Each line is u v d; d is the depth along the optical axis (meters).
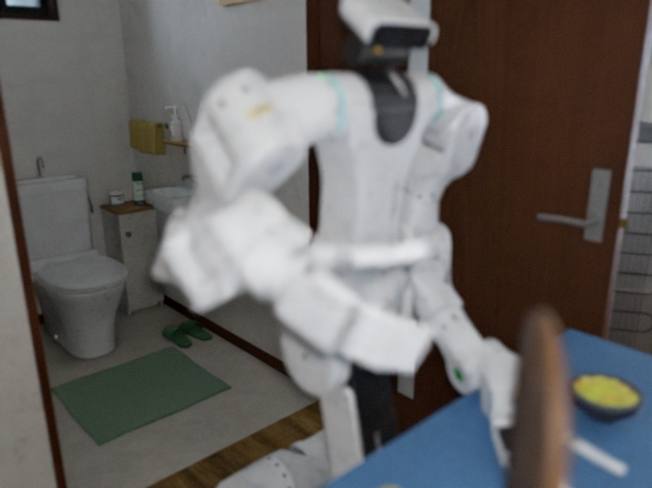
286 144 0.782
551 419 0.423
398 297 1.108
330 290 0.635
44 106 3.006
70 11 2.995
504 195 1.574
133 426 2.285
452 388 1.853
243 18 2.373
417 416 1.997
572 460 0.934
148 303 3.383
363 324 0.617
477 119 1.073
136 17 3.042
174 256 0.706
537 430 0.472
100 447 2.168
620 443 0.976
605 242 1.398
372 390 1.098
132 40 3.127
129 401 2.459
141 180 3.248
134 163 3.403
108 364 2.781
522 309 1.605
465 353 1.092
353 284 0.996
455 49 1.595
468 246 1.696
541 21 1.404
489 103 1.552
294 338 1.067
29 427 1.589
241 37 2.409
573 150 1.410
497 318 1.672
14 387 1.539
